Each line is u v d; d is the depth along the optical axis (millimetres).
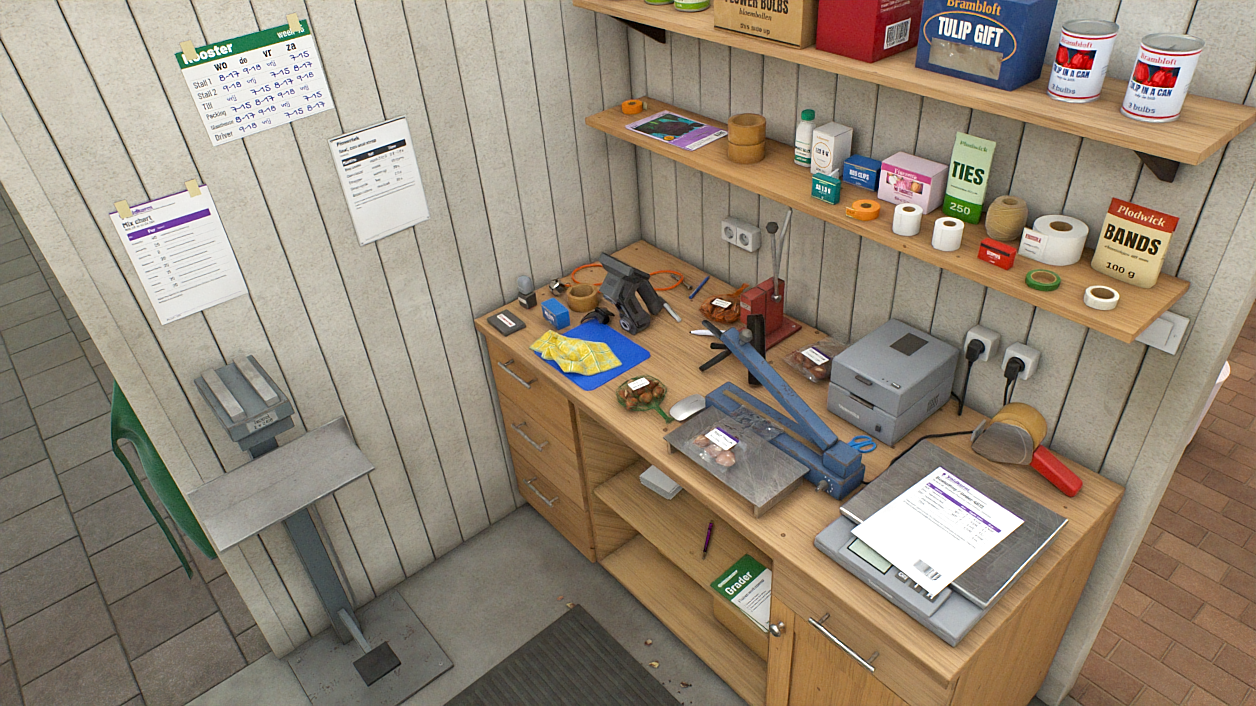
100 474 3451
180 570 3005
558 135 2501
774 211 2358
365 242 2229
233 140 1901
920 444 1912
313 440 2212
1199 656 2476
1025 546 1661
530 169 2487
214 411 1940
